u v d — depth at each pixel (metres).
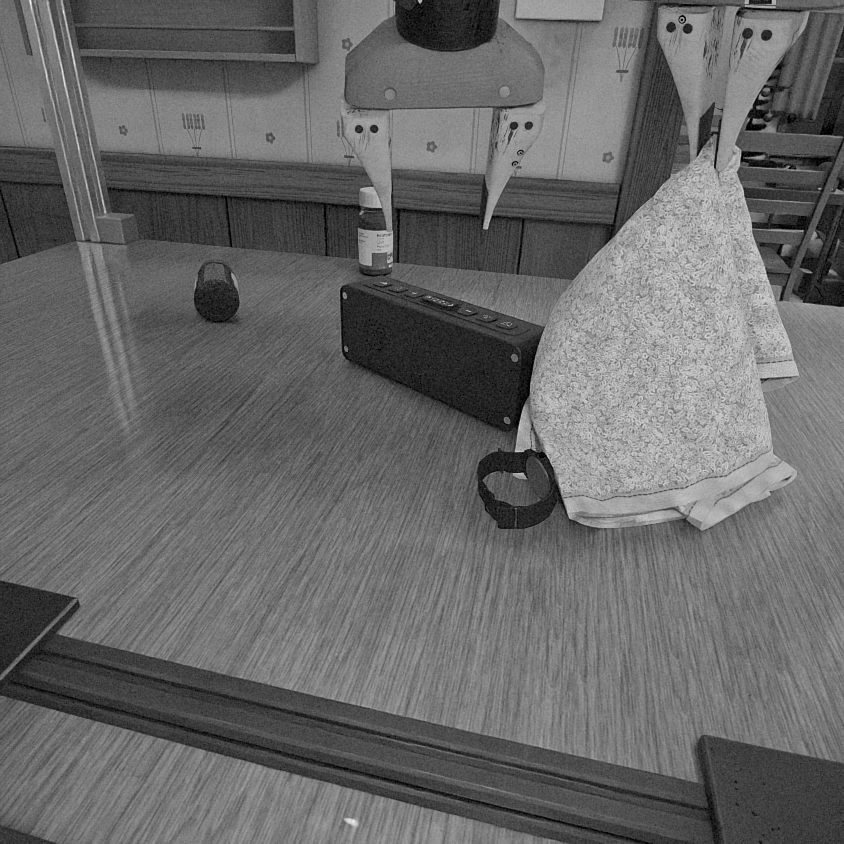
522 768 0.204
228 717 0.213
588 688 0.252
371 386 0.492
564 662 0.263
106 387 0.474
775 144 2.194
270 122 0.957
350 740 0.208
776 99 4.822
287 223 1.031
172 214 1.065
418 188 0.949
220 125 0.975
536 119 0.317
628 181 0.881
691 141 0.322
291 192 0.993
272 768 0.218
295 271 0.770
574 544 0.331
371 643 0.269
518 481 0.382
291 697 0.221
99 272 0.739
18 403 0.447
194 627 0.273
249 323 0.605
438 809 0.206
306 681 0.251
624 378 0.347
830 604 0.298
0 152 1.061
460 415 0.454
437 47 0.274
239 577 0.301
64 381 0.481
